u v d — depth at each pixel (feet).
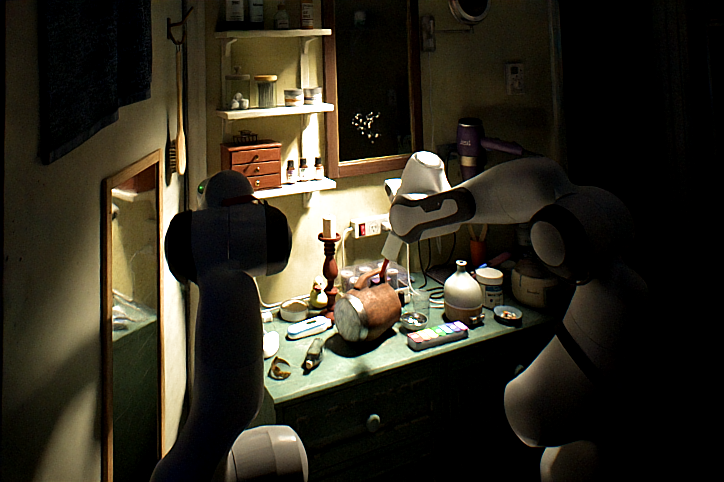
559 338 3.243
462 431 5.165
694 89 9.151
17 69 3.002
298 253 6.217
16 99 2.985
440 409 5.086
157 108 5.059
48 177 3.266
